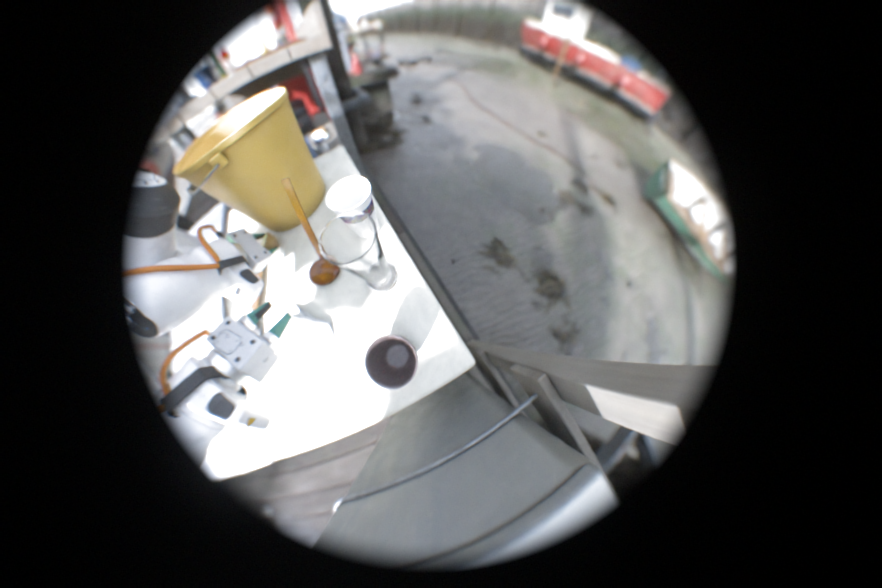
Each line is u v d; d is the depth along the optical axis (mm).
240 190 216
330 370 261
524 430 171
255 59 290
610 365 127
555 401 184
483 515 83
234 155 168
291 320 266
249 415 103
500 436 186
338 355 272
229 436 239
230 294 207
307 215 377
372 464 247
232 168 179
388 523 100
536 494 80
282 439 205
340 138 561
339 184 273
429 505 116
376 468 229
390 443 314
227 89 213
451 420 303
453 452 192
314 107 1239
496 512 81
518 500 83
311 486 463
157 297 84
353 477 508
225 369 123
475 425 244
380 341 238
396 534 84
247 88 509
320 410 235
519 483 101
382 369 243
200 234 160
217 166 150
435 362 272
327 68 337
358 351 277
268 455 242
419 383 259
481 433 215
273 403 231
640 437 522
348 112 2122
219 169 158
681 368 59
